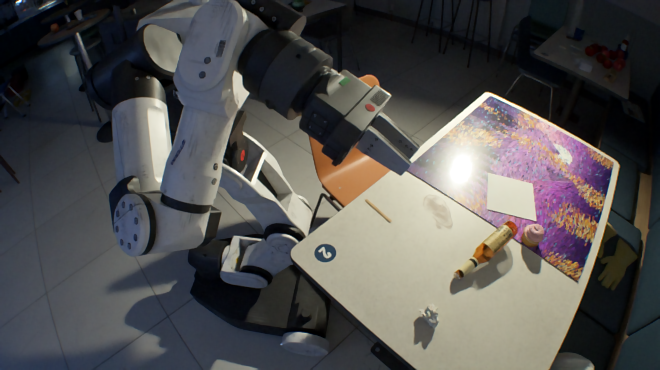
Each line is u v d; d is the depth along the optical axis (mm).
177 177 356
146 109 422
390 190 985
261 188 904
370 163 1507
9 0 4837
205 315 1465
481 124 1201
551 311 666
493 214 892
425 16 3800
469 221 885
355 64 3214
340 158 324
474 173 1014
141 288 1564
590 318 886
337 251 844
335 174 1456
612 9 2064
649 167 1451
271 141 2377
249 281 1267
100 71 443
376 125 371
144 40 417
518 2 2808
